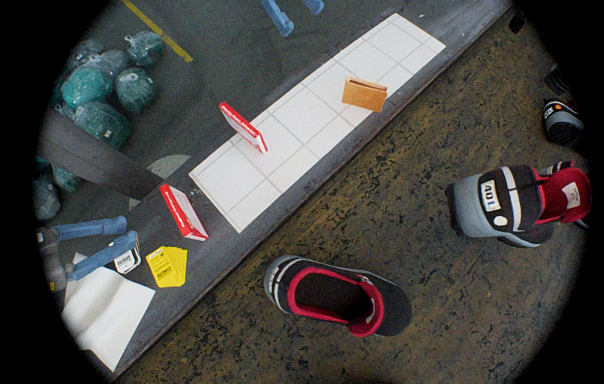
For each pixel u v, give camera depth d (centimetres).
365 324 33.7
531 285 51.2
